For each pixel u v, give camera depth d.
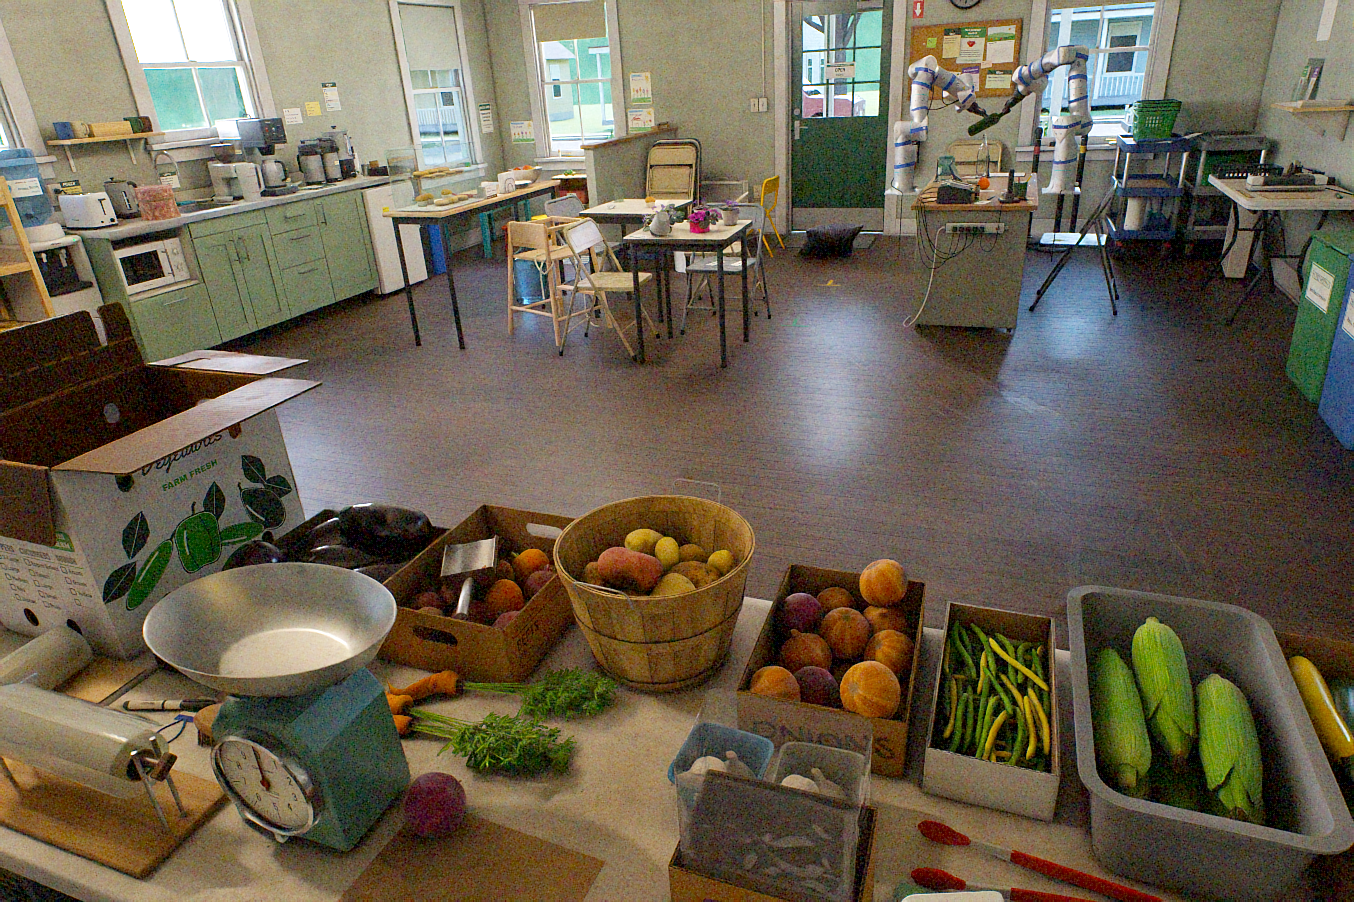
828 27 7.604
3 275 4.294
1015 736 1.030
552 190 6.205
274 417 1.541
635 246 4.614
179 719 1.190
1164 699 0.967
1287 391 3.971
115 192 5.048
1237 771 0.862
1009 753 1.003
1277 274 5.689
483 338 5.555
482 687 1.195
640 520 1.335
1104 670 1.019
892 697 0.993
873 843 0.779
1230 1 6.440
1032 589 2.623
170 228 5.148
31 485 1.195
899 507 3.150
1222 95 6.694
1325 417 3.629
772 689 1.049
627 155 7.398
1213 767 0.882
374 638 0.940
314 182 6.330
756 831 0.879
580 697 1.158
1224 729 0.911
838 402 4.158
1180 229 6.573
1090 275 6.202
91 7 5.006
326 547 1.435
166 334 5.048
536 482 3.518
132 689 1.260
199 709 1.207
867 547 2.903
